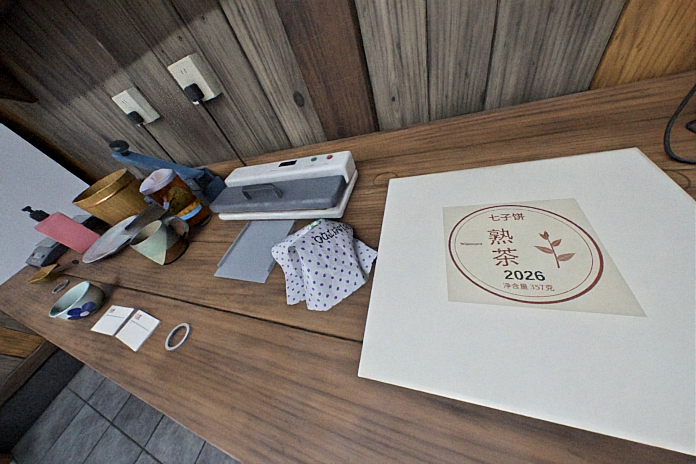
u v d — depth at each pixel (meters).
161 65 0.571
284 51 0.468
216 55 0.513
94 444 1.145
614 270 0.230
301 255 0.271
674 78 0.315
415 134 0.475
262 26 0.444
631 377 0.179
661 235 0.236
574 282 0.234
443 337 0.240
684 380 0.169
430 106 0.471
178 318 0.408
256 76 0.529
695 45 0.318
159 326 0.411
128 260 0.623
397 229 0.361
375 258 0.353
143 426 1.123
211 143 0.735
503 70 0.395
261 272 0.413
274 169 0.526
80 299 0.468
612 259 0.236
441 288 0.275
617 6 0.311
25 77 0.738
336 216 0.434
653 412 0.165
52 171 0.986
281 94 0.541
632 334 0.195
